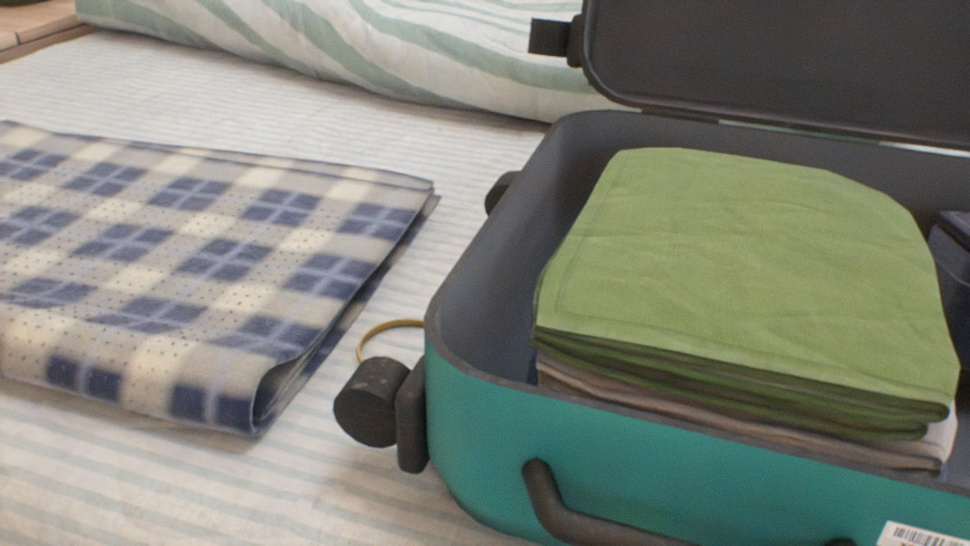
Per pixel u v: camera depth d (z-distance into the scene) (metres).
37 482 0.422
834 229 0.445
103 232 0.608
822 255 0.414
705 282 0.388
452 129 0.861
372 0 0.950
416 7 0.938
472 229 0.664
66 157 0.723
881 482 0.279
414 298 0.572
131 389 0.446
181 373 0.441
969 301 0.454
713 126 0.576
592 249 0.414
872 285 0.390
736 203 0.464
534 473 0.324
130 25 1.098
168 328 0.491
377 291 0.578
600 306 0.370
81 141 0.753
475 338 0.448
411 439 0.386
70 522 0.410
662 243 0.420
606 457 0.317
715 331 0.357
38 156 0.723
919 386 0.333
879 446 0.339
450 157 0.794
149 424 0.452
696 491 0.311
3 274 0.552
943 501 0.275
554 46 0.628
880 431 0.329
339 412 0.403
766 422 0.348
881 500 0.283
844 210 0.466
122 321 0.493
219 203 0.655
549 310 0.374
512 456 0.335
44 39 1.132
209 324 0.504
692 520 0.320
